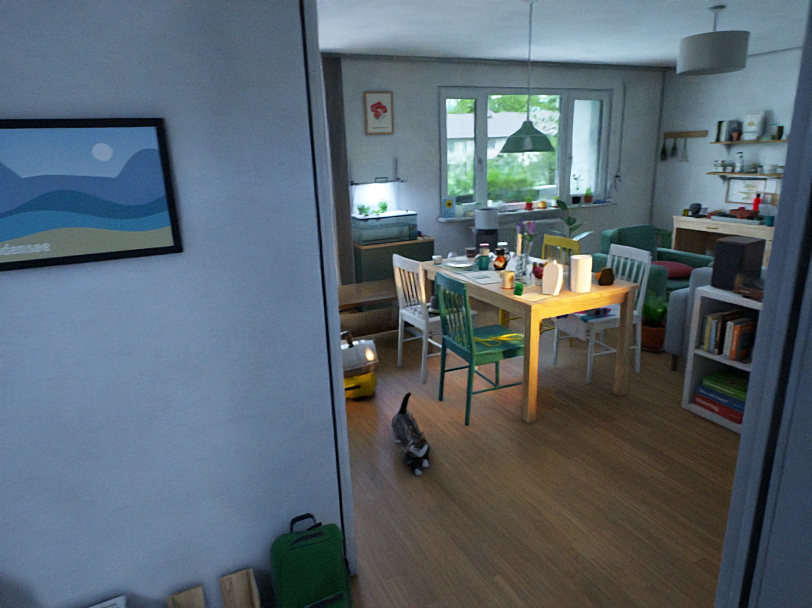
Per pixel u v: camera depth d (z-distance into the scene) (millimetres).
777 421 759
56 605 1626
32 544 1555
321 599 1789
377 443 3082
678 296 3711
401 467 2843
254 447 1784
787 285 697
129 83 1391
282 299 1705
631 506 2478
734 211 5864
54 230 1382
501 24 3928
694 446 2942
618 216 7043
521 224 3766
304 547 1767
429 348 4366
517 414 3357
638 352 3850
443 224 5934
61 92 1334
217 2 1434
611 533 2312
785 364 730
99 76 1360
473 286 3521
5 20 1256
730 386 3137
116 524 1647
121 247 1458
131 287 1508
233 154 1541
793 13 3902
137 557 1700
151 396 1601
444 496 2595
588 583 2054
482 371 4014
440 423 3281
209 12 1431
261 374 1734
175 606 1767
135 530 1677
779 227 708
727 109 6152
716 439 3002
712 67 3568
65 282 1435
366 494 2630
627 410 3359
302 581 1774
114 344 1523
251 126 1544
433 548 2261
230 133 1524
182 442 1675
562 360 4165
